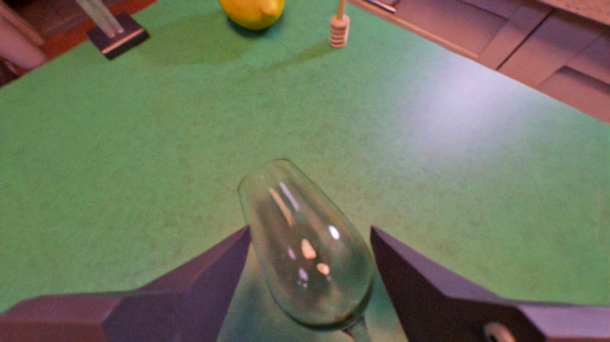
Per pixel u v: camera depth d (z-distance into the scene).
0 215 0.190
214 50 0.259
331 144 0.195
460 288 0.066
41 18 1.995
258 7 0.222
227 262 0.095
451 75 0.216
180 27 0.282
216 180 0.189
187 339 0.071
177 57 0.259
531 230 0.154
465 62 0.222
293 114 0.211
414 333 0.080
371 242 0.118
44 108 0.240
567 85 0.369
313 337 0.138
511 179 0.170
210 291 0.083
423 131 0.193
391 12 0.451
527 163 0.174
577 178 0.166
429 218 0.162
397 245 0.094
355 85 0.220
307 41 0.253
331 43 0.244
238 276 0.106
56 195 0.194
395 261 0.091
